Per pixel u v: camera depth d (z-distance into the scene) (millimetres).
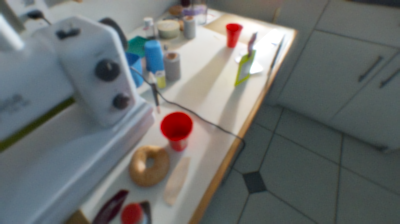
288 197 966
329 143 1180
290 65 1130
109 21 313
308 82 1124
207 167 375
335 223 883
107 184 356
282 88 1289
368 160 1095
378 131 1047
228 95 520
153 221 311
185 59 654
